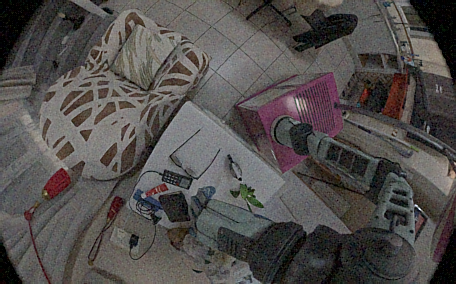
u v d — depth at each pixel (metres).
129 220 0.585
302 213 1.240
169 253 0.599
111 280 0.239
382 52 0.569
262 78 1.222
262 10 0.870
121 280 0.294
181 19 0.825
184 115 0.443
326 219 0.957
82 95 0.366
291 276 0.061
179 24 0.848
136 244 0.457
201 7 0.792
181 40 0.635
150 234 0.618
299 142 0.587
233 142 0.516
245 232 0.112
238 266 1.332
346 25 0.398
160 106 0.643
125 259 0.394
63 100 0.278
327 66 1.233
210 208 0.136
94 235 0.358
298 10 0.517
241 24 0.940
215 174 0.560
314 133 0.537
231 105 1.292
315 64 1.211
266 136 0.855
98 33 0.526
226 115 1.326
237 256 0.112
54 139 0.252
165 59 0.671
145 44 0.538
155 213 0.595
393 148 0.598
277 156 0.885
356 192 1.037
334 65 1.232
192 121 0.456
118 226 0.503
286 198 1.533
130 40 0.499
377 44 0.552
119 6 0.527
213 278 0.363
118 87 0.579
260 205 0.547
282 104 0.741
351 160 0.336
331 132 0.900
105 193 0.495
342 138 1.321
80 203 0.326
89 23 0.361
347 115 1.197
